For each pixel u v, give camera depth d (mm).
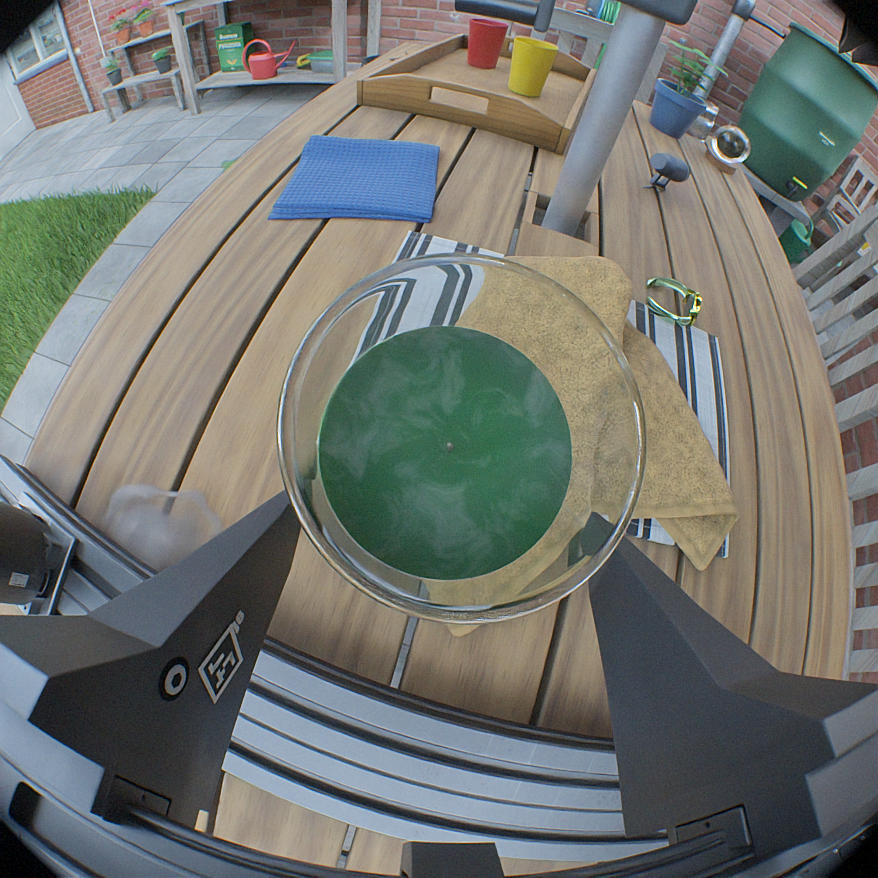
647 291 354
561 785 159
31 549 142
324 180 359
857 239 536
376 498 110
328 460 108
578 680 219
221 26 1428
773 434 311
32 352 1016
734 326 358
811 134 908
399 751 162
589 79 533
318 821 165
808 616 248
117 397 254
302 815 166
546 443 119
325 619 219
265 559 77
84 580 168
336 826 165
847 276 573
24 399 947
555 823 148
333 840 160
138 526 220
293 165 386
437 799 152
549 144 435
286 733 157
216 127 1659
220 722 60
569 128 404
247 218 338
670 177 411
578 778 166
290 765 155
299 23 1501
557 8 637
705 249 408
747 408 317
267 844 151
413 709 173
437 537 111
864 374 707
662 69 1375
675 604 68
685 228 419
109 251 1232
